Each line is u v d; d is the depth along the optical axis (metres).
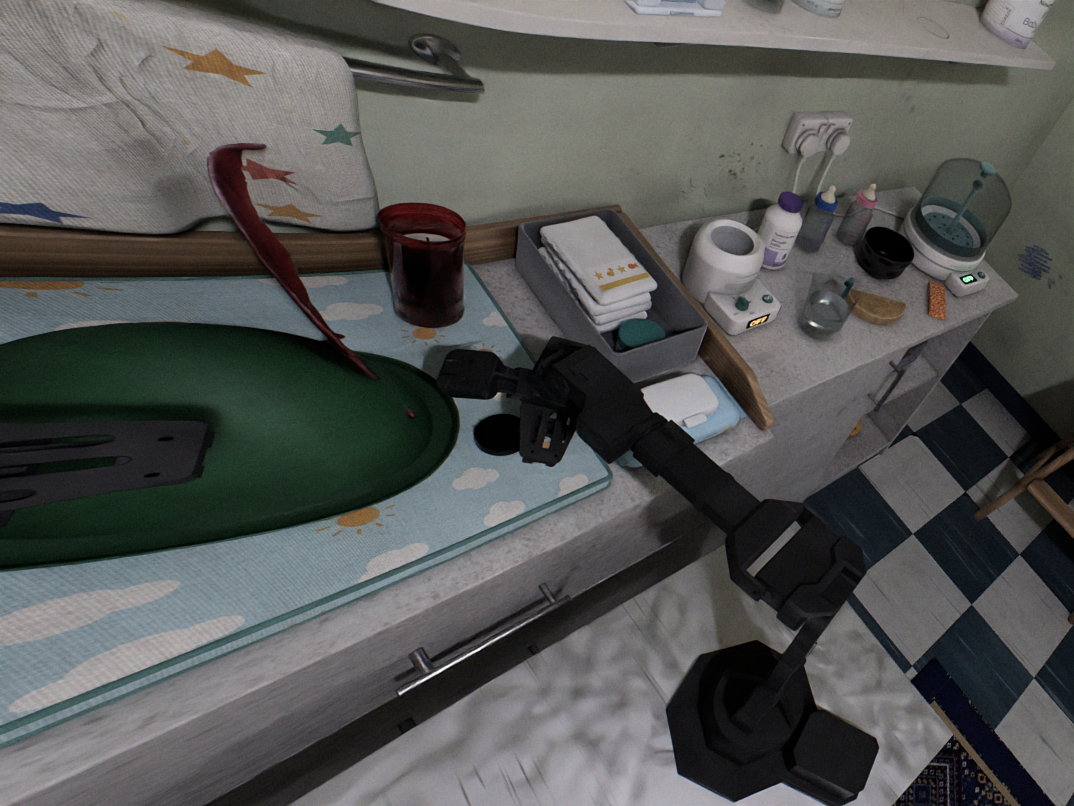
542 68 0.893
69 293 0.797
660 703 0.871
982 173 1.556
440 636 0.830
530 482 0.831
